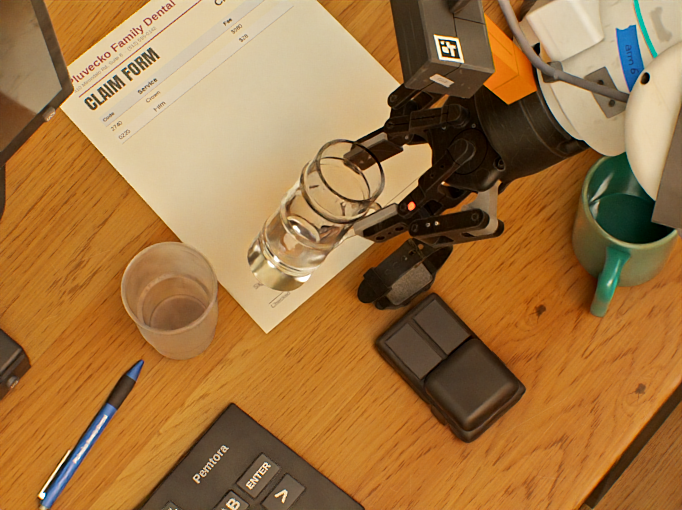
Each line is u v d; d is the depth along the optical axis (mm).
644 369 1487
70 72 1571
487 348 1458
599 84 1163
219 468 1444
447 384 1445
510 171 1246
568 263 1516
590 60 1179
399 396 1482
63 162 1547
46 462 1467
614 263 1424
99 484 1461
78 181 1541
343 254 1518
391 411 1478
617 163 1464
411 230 1274
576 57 1184
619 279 1487
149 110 1559
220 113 1558
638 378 1485
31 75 1348
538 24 1176
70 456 1460
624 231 1516
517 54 1202
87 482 1462
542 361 1490
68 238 1526
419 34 1137
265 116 1557
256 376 1488
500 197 1534
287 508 1430
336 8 1589
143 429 1475
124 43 1579
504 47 1184
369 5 1590
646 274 1482
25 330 1501
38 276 1516
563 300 1506
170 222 1528
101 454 1469
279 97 1562
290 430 1474
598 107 1185
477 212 1244
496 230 1253
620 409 1477
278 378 1487
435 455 1467
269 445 1450
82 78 1569
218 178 1539
